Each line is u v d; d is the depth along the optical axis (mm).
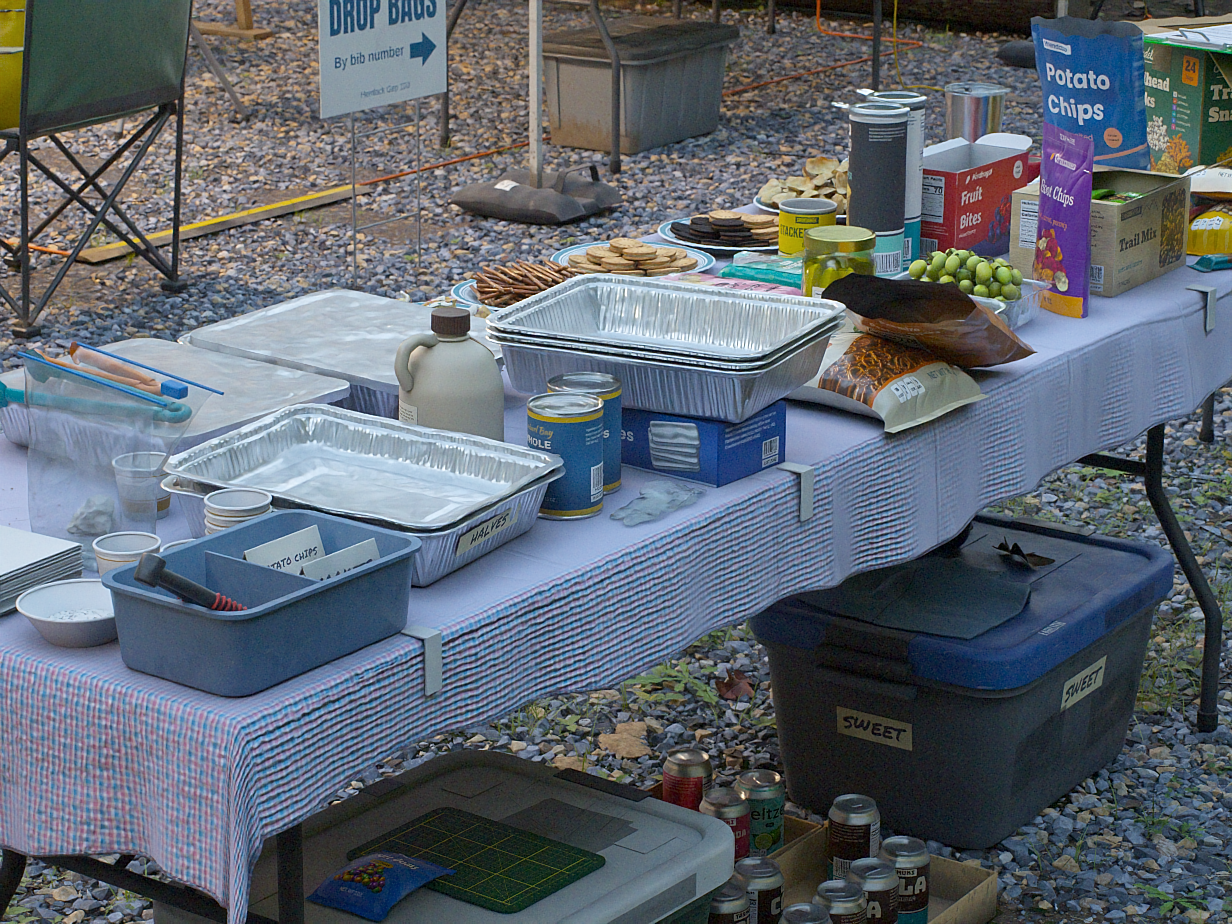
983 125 4306
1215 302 3902
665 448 3084
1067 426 3610
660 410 3070
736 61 10251
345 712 2544
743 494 3039
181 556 2607
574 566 2816
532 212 7678
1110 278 3849
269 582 2581
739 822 3819
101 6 6470
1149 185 4041
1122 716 4252
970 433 3408
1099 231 3842
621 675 2869
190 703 2475
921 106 3898
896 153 3821
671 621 2927
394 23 6971
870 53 10441
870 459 3229
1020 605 4023
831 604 4025
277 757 2469
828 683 4011
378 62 6948
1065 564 4215
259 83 9776
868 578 4102
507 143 8756
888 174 3824
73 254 6651
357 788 4187
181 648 2493
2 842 2637
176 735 2476
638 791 3412
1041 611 4026
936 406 3324
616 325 3304
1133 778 4243
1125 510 5427
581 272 3795
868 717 3991
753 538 3049
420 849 3265
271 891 3165
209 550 2635
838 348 3343
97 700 2526
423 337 3034
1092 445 3695
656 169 8428
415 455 2977
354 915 3113
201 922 3083
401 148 8715
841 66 10124
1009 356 3456
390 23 6959
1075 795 4161
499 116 9207
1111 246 3837
